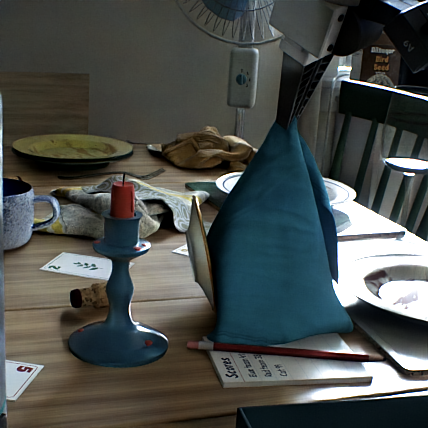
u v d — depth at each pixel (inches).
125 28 86.37
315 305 29.96
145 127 90.43
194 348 29.09
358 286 33.79
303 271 29.96
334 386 27.54
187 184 51.05
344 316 31.01
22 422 24.23
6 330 30.17
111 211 27.83
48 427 24.06
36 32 83.63
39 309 32.17
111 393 26.22
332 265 32.39
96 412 25.05
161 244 40.55
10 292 33.62
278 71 93.28
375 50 90.86
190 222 32.07
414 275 36.52
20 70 84.32
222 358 28.61
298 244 30.05
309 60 27.19
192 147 57.20
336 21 25.61
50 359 28.20
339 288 35.55
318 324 29.98
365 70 91.24
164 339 29.66
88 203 42.97
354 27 25.73
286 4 26.39
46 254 38.21
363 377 27.88
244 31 78.13
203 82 90.92
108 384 26.78
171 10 87.30
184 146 57.19
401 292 34.69
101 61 86.67
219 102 92.23
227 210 31.29
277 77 93.47
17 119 75.91
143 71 88.42
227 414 25.53
